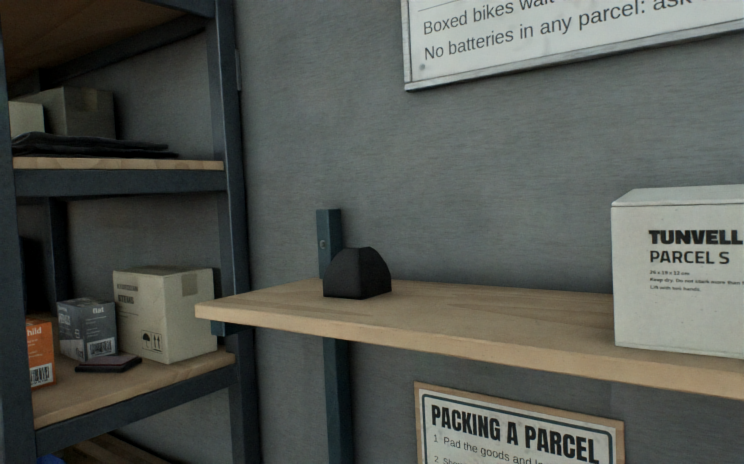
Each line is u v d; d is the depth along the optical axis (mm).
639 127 687
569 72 733
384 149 918
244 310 726
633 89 688
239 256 1105
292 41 1026
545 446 782
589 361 464
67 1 1055
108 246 1471
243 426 1109
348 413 979
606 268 721
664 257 459
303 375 1067
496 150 800
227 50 1090
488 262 819
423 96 867
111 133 1345
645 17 662
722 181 638
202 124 1201
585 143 727
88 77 1476
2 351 774
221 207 1103
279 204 1076
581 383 750
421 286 834
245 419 1113
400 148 899
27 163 812
